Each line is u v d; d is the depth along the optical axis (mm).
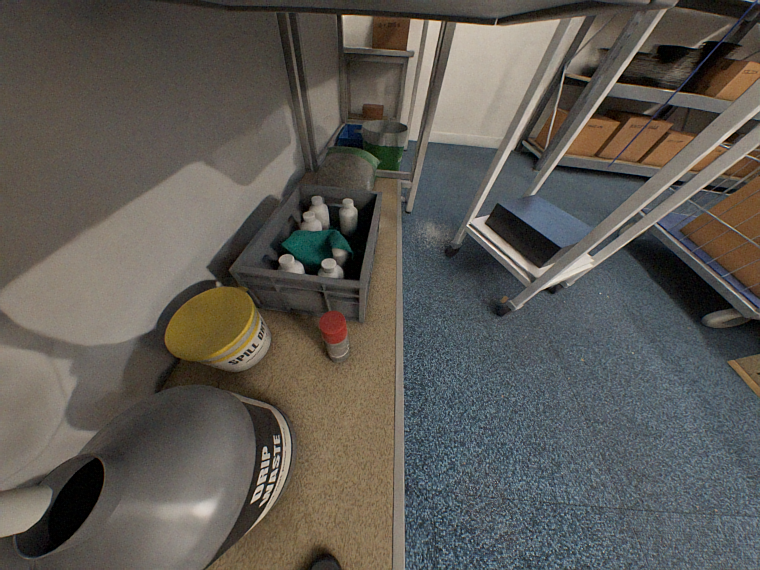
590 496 486
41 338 261
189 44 412
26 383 251
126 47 311
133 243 362
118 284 345
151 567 137
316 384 439
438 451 534
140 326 388
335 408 413
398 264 677
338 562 287
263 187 754
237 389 425
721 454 543
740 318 731
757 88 258
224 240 589
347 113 1822
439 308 817
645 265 1046
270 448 257
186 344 342
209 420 197
